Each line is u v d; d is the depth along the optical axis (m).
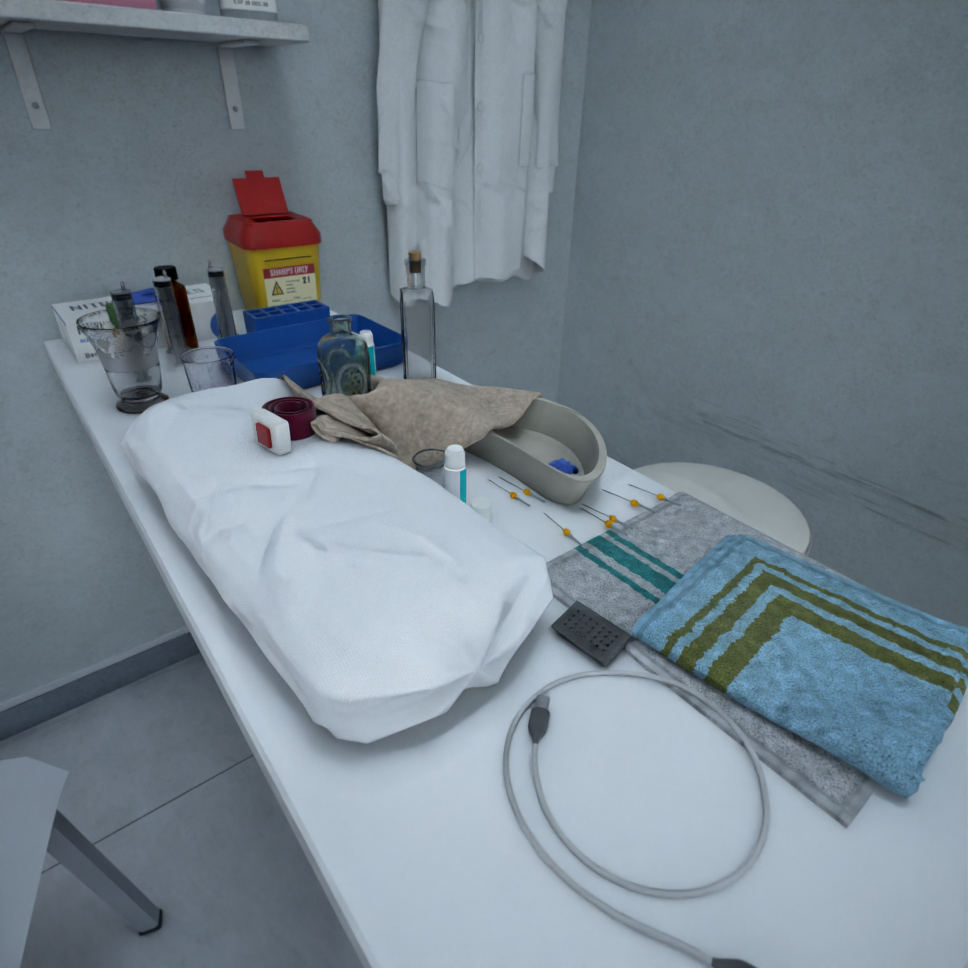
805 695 0.401
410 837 0.338
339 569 0.402
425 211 1.268
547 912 0.309
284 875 1.024
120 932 0.949
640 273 1.490
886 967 0.292
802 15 1.065
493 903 0.311
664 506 0.618
